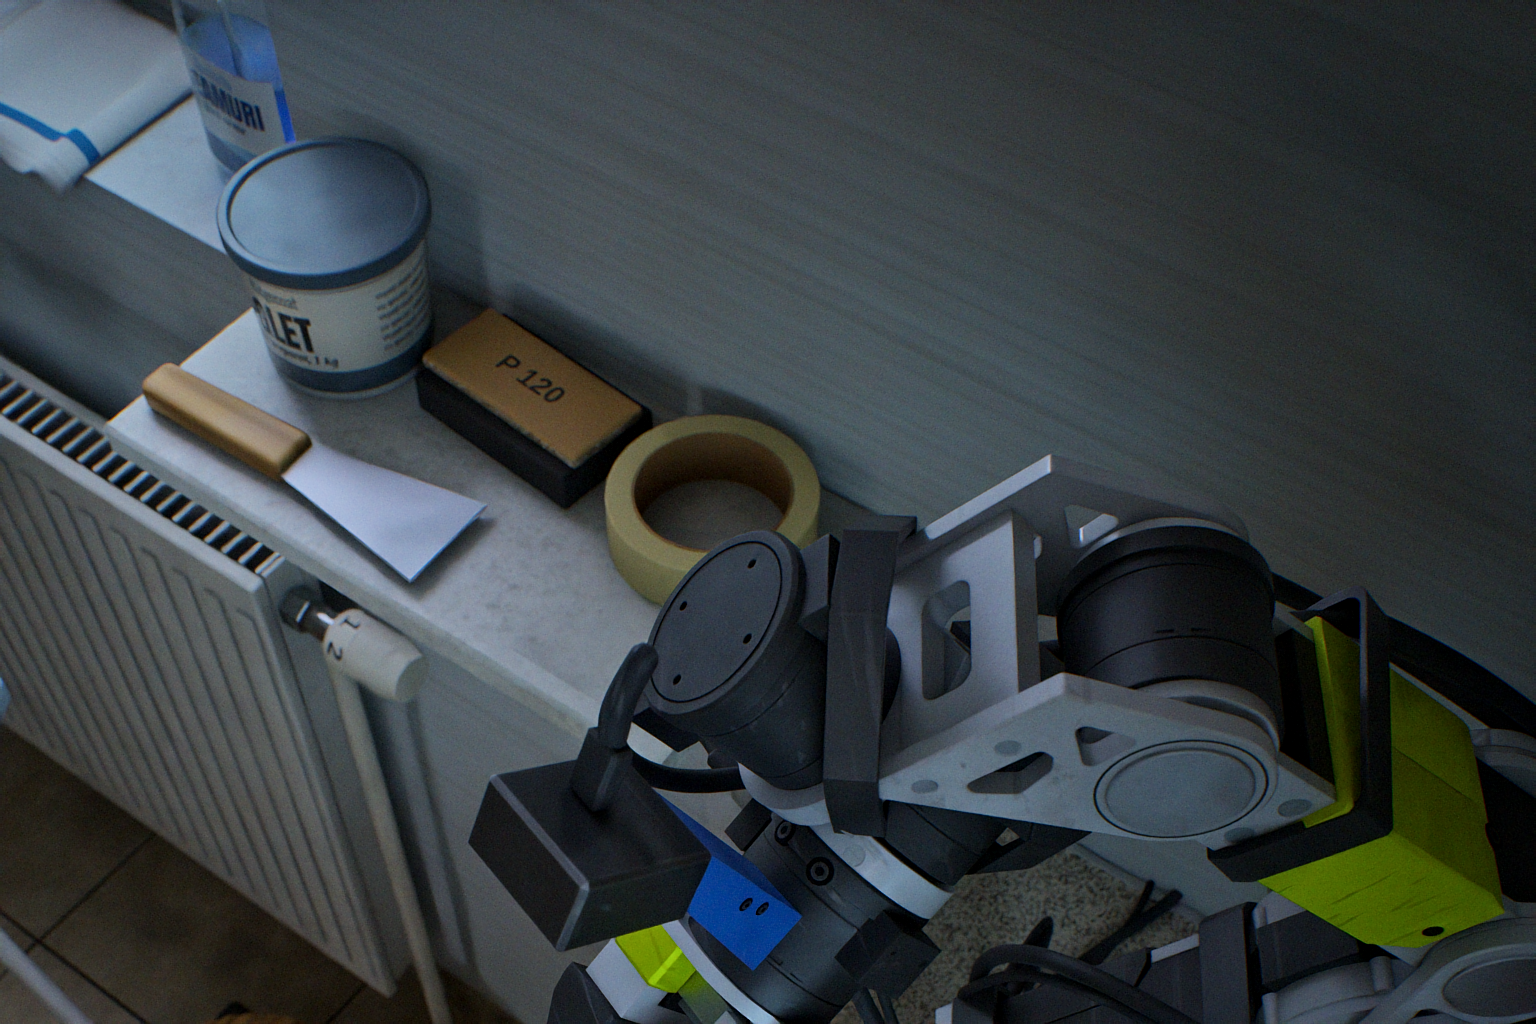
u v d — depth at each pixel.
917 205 0.709
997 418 0.766
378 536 0.851
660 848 0.416
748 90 0.721
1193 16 0.579
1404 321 0.610
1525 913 0.499
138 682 1.496
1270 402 0.669
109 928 1.955
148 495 1.251
